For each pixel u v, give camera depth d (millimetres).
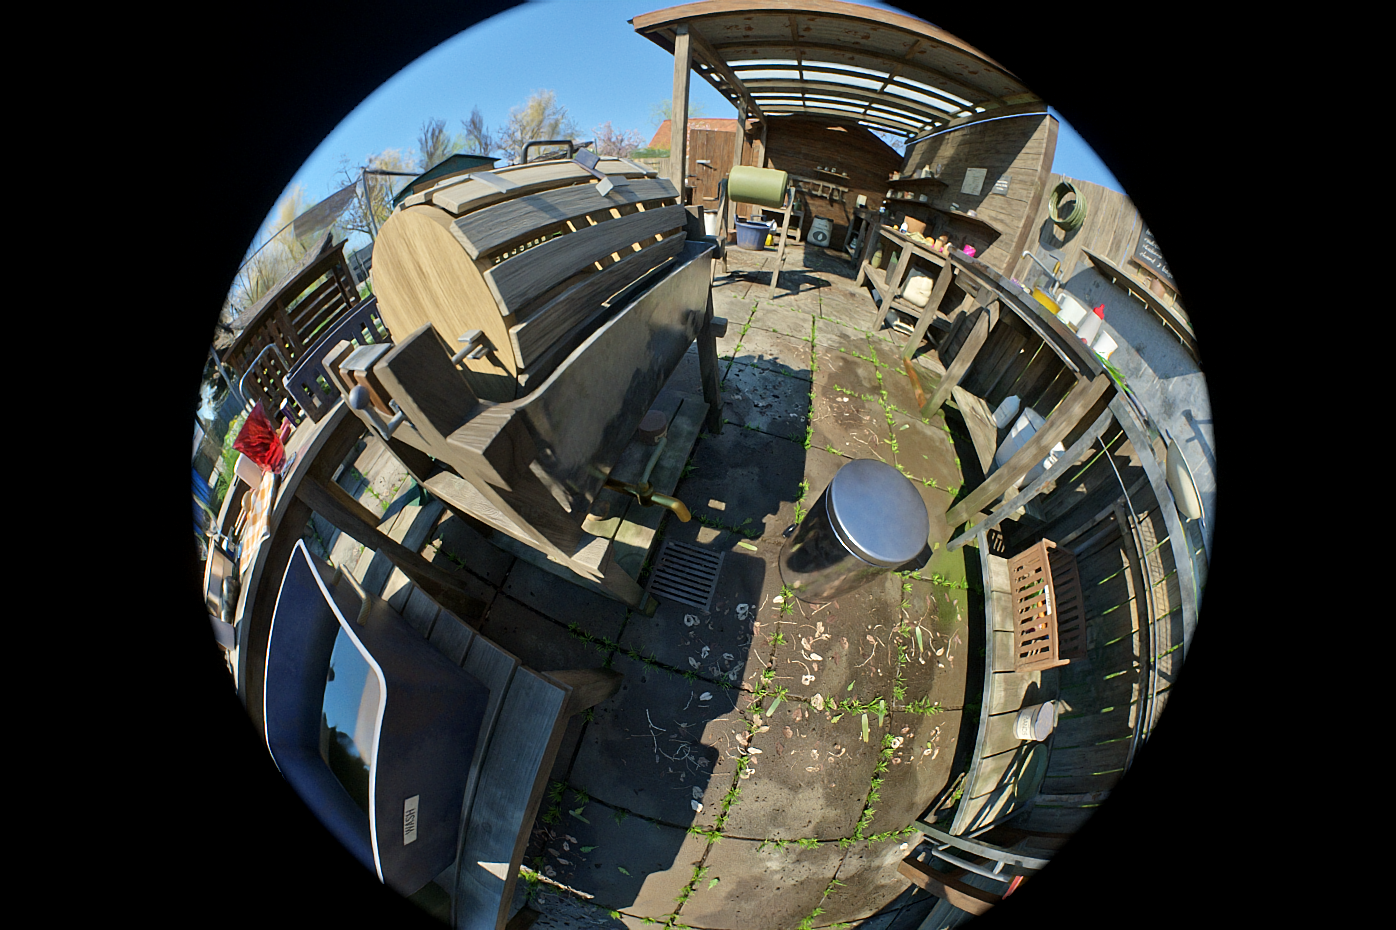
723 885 296
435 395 165
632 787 493
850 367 1525
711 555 878
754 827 429
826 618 780
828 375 1450
